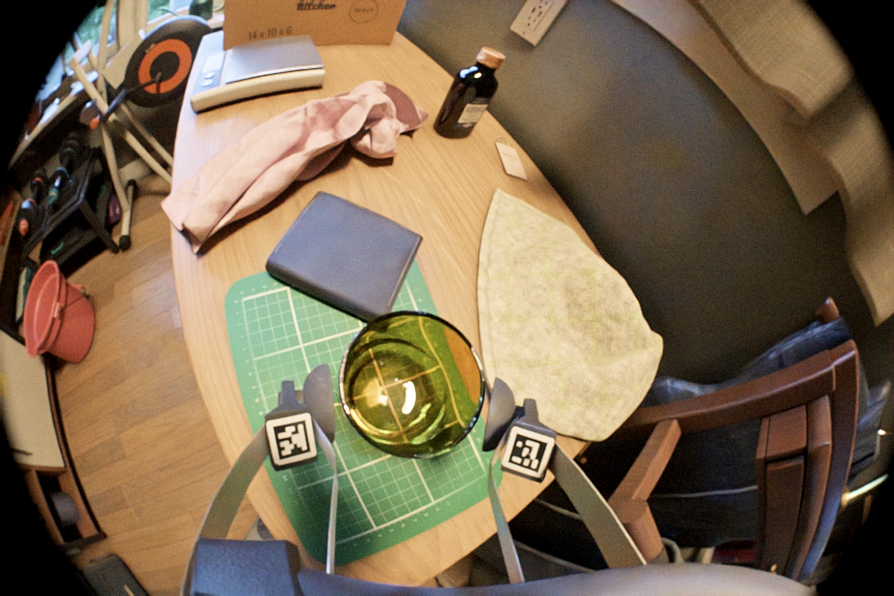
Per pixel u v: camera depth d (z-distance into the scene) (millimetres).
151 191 753
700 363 330
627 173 335
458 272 285
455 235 302
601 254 425
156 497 429
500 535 62
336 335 214
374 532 165
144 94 346
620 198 361
